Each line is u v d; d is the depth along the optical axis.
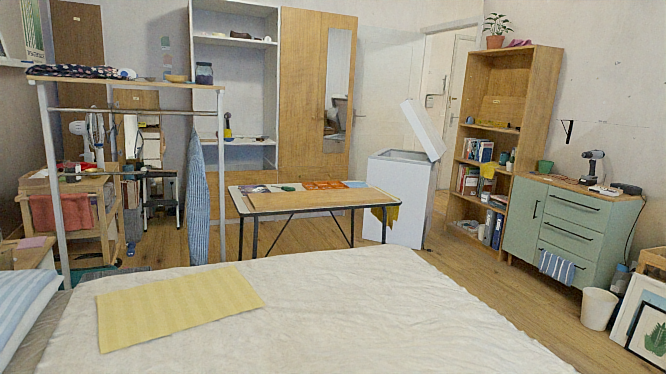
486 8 3.489
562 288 2.720
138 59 3.455
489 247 3.183
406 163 3.117
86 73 1.504
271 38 3.534
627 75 2.416
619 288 2.256
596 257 2.335
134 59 3.443
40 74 1.444
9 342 1.003
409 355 0.952
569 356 1.991
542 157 2.988
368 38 4.098
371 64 4.188
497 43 3.158
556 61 2.790
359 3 4.110
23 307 1.080
